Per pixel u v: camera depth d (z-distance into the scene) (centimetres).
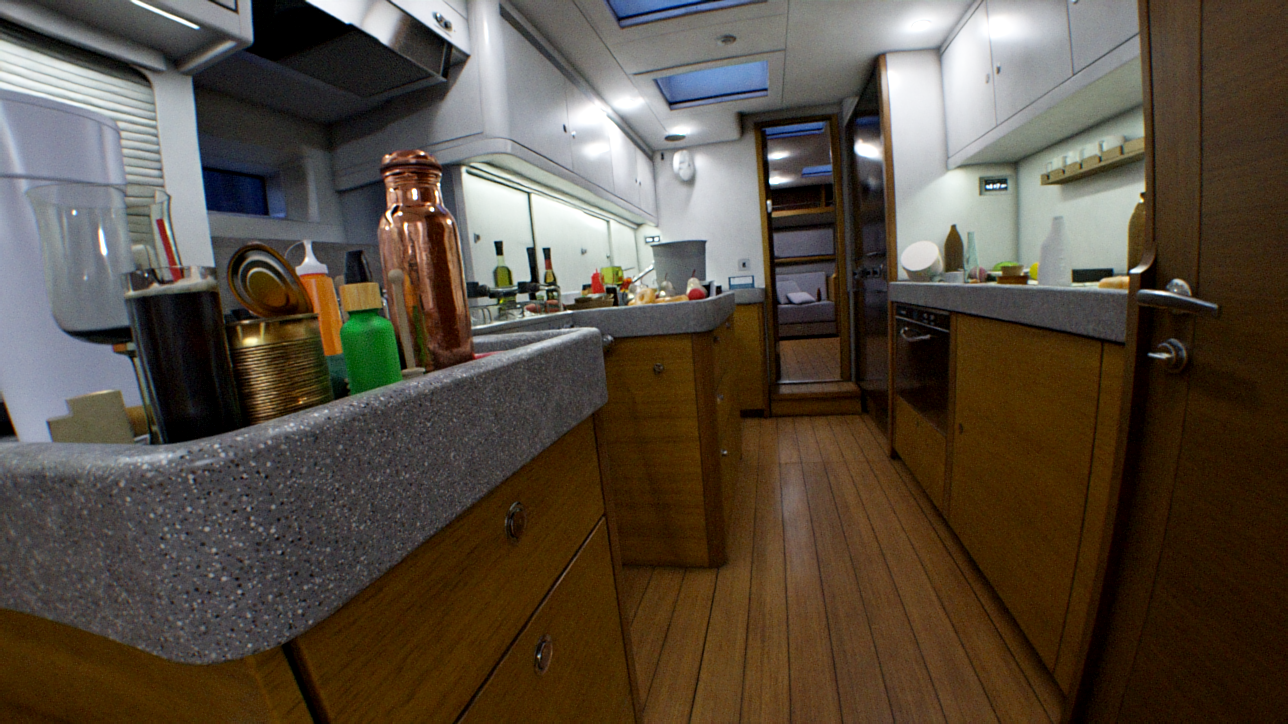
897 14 170.5
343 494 22.1
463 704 31.4
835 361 436.3
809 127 387.1
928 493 184.2
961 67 180.0
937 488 173.2
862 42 194.6
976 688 100.1
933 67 202.0
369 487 23.7
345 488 22.2
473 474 32.8
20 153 27.2
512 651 38.3
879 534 173.7
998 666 105.2
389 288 40.2
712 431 155.2
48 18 51.4
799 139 401.2
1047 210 182.3
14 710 27.2
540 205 208.6
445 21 125.7
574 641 50.4
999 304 114.9
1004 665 105.1
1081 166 145.1
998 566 121.4
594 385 56.8
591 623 55.3
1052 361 94.3
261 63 103.1
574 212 246.8
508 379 38.1
